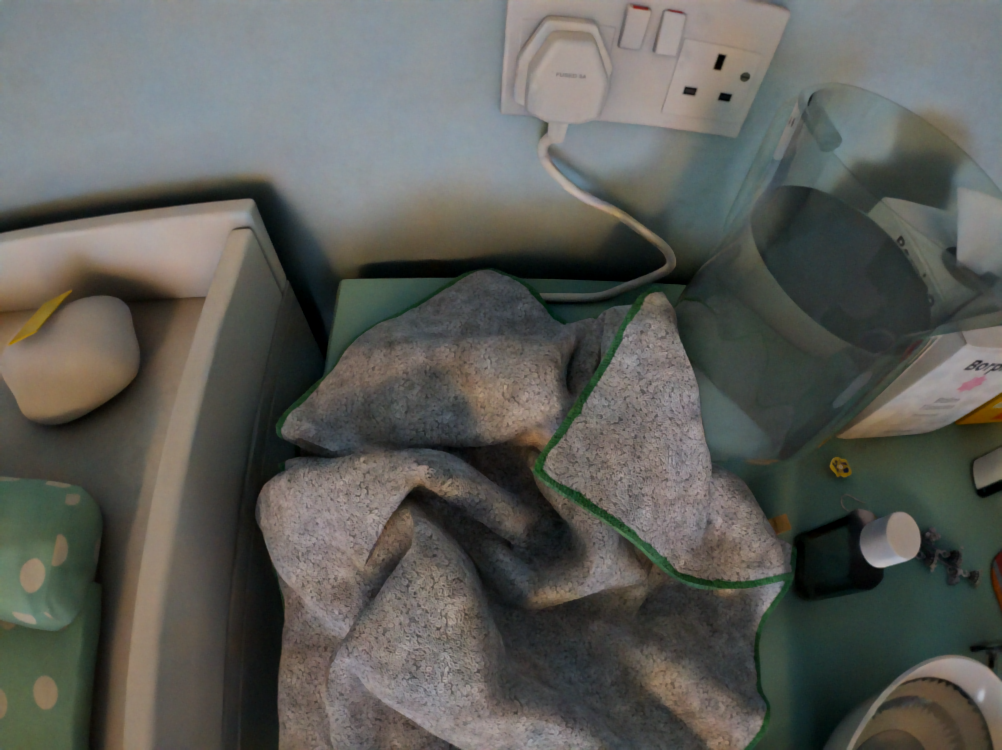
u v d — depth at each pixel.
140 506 0.254
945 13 0.173
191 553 0.199
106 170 0.261
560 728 0.170
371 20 0.207
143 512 0.253
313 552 0.227
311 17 0.201
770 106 0.248
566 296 0.335
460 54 0.227
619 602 0.237
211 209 0.262
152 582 0.174
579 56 0.199
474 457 0.267
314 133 0.264
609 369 0.231
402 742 0.192
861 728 0.160
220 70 0.218
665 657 0.208
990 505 0.281
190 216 0.260
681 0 0.191
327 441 0.247
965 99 0.217
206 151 0.264
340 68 0.229
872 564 0.199
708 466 0.224
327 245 0.351
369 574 0.210
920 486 0.288
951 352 0.203
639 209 0.329
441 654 0.169
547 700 0.178
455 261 0.375
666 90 0.238
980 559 0.261
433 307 0.324
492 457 0.273
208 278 0.308
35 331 0.228
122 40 0.189
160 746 0.148
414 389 0.251
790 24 0.201
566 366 0.264
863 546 0.202
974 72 0.199
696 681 0.200
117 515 0.250
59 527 0.197
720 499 0.226
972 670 0.172
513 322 0.323
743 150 0.279
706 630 0.235
